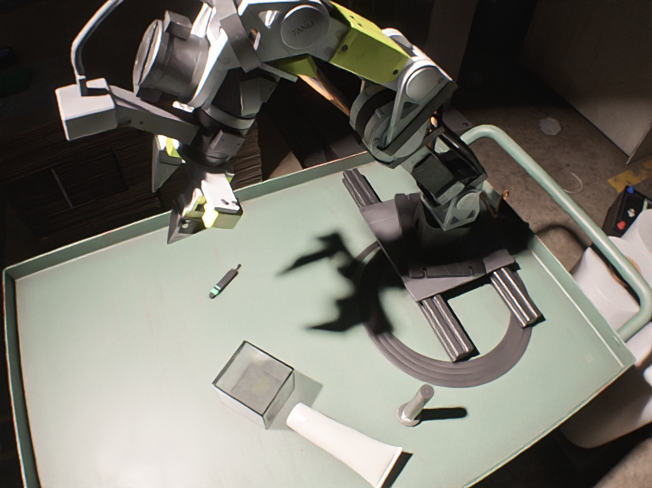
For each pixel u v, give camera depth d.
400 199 0.792
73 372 0.597
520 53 2.703
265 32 0.315
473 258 0.717
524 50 2.661
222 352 0.641
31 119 0.988
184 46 0.320
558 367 0.646
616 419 1.000
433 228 0.681
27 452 0.495
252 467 0.539
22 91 1.067
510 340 0.674
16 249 1.410
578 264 1.065
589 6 2.087
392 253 0.727
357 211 0.830
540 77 2.626
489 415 0.597
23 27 1.350
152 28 0.319
